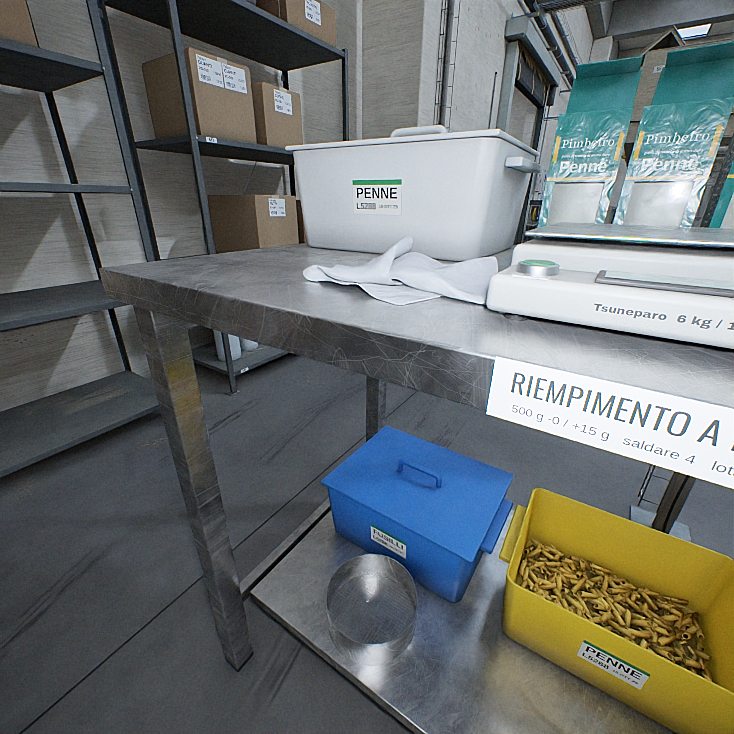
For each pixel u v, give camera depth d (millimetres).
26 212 1532
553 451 1558
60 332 1726
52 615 925
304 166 631
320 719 746
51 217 1602
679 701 549
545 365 208
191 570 1041
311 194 647
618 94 540
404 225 578
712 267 246
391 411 1837
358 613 733
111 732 725
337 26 2670
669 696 555
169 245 2047
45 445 1361
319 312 300
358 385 2090
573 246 297
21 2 1034
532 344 239
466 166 495
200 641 875
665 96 512
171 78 1535
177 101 1560
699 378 195
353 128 3067
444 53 2514
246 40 1868
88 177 1676
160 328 491
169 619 920
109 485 1344
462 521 750
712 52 477
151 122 1833
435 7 2296
